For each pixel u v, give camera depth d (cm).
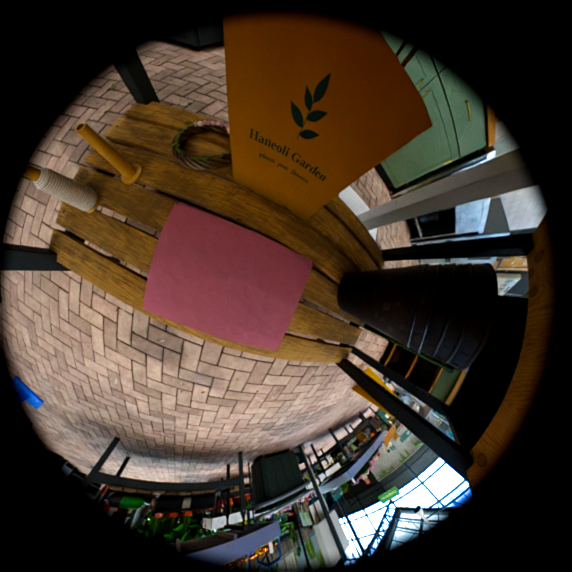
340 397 100.5
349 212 32.9
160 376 37.2
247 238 23.7
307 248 29.3
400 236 94.8
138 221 14.5
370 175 65.2
